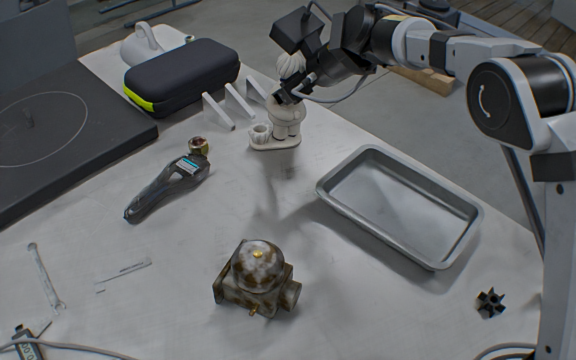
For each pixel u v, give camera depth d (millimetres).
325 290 568
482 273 582
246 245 520
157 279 574
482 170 2021
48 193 668
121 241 619
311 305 551
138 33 924
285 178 724
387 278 581
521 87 270
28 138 747
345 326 527
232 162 751
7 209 617
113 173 725
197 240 626
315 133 813
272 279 497
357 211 667
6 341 478
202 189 702
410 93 2506
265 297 509
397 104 2414
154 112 809
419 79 2565
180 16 3282
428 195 692
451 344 501
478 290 561
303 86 605
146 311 536
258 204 681
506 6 3860
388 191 699
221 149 775
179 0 3549
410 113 2354
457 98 2491
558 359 277
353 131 820
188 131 812
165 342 504
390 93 2496
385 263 600
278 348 505
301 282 577
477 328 516
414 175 702
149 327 519
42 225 633
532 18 3695
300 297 560
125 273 576
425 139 2188
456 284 570
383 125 2265
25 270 567
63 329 504
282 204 682
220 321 531
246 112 836
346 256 610
